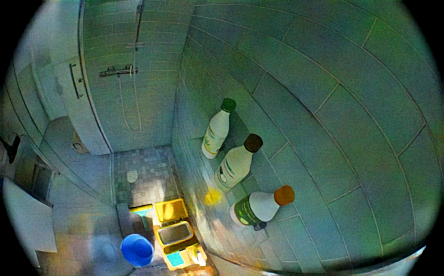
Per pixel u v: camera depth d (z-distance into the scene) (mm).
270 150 302
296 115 231
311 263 185
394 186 68
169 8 518
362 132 125
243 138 385
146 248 836
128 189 1130
